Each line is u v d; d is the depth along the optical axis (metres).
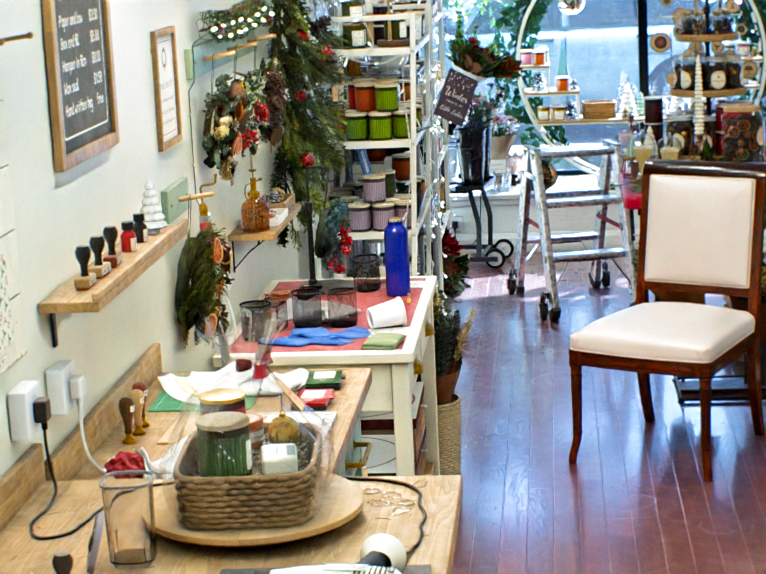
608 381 6.994
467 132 9.214
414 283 5.408
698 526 5.289
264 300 4.786
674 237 6.123
